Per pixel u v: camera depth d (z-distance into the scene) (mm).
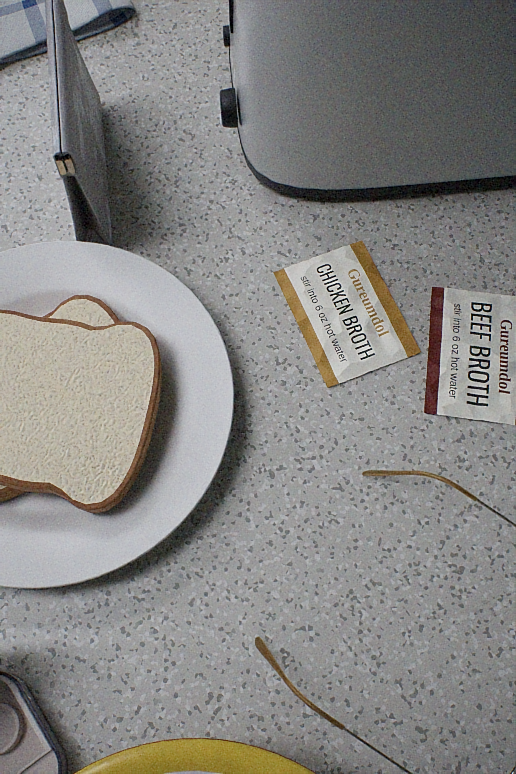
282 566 424
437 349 469
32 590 420
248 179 518
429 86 416
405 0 365
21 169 522
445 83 415
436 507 436
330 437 451
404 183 494
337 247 498
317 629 412
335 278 486
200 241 500
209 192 514
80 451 418
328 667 405
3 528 422
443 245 498
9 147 529
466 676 403
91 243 478
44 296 476
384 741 392
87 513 430
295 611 415
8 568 408
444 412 455
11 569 408
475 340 470
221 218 507
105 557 410
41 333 443
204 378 449
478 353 466
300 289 483
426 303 483
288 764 345
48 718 396
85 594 419
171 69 553
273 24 388
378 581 421
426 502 437
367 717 396
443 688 401
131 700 399
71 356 438
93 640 410
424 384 463
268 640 410
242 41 427
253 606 416
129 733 394
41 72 553
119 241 501
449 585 420
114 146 528
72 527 423
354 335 472
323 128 443
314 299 480
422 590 419
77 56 481
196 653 408
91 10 556
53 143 412
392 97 422
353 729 394
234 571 423
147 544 410
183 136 531
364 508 436
